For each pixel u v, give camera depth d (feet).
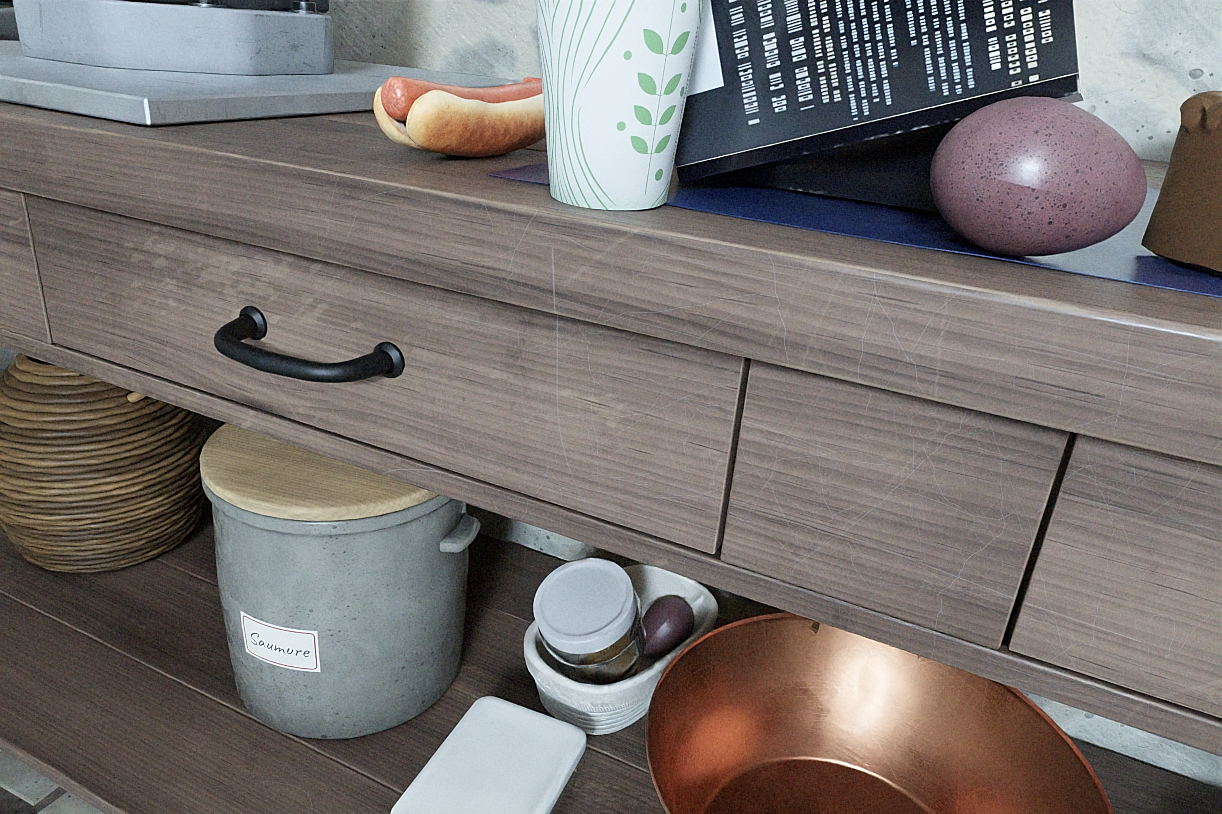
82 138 1.544
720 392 1.298
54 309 1.956
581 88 1.141
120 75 1.908
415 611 2.810
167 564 3.737
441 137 1.424
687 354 1.301
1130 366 0.937
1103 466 1.098
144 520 3.534
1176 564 1.099
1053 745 2.530
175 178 1.476
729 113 1.305
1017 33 1.094
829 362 1.082
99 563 3.536
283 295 1.628
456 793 2.483
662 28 1.105
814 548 1.317
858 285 1.035
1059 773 2.482
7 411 3.294
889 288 1.020
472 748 2.640
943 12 1.129
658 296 1.154
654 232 1.130
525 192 1.295
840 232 1.191
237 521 2.614
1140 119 2.531
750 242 1.101
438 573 2.848
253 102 1.777
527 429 1.481
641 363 1.341
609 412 1.397
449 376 1.518
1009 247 1.081
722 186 1.464
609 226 1.154
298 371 1.475
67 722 2.894
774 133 1.282
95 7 1.999
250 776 2.752
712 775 2.811
